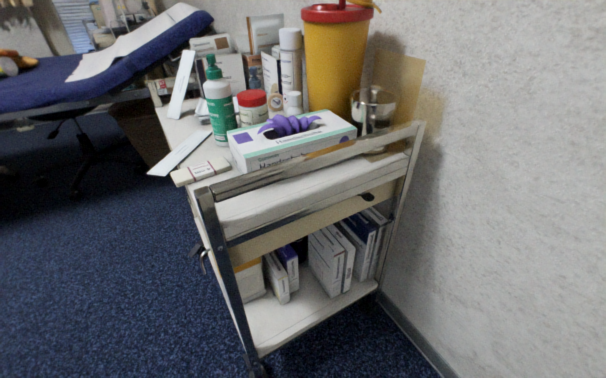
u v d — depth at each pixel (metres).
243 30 1.331
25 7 1.981
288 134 0.528
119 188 1.606
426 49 0.548
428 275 0.753
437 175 0.622
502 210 0.520
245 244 0.491
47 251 1.244
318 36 0.534
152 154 1.590
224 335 0.936
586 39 0.354
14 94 0.987
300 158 0.437
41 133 2.211
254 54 0.812
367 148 0.487
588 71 0.362
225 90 0.552
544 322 0.519
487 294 0.608
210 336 0.934
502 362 0.632
